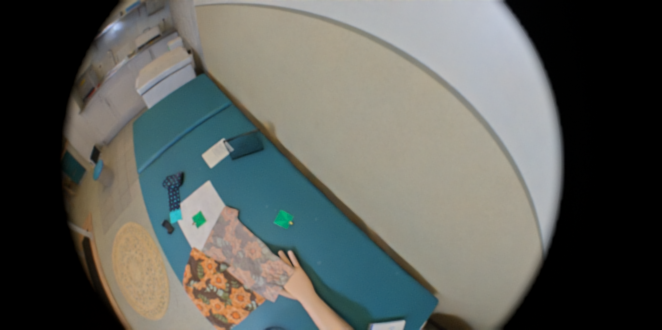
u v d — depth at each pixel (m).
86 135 0.773
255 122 0.885
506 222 0.166
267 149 0.709
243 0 0.336
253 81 0.621
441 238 0.354
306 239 0.553
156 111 0.759
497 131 0.144
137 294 0.593
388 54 0.224
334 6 0.219
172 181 0.567
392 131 0.318
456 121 0.200
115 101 1.073
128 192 1.073
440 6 0.106
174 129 0.707
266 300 0.429
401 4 0.146
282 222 0.571
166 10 1.067
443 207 0.307
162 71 0.754
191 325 0.657
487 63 0.108
